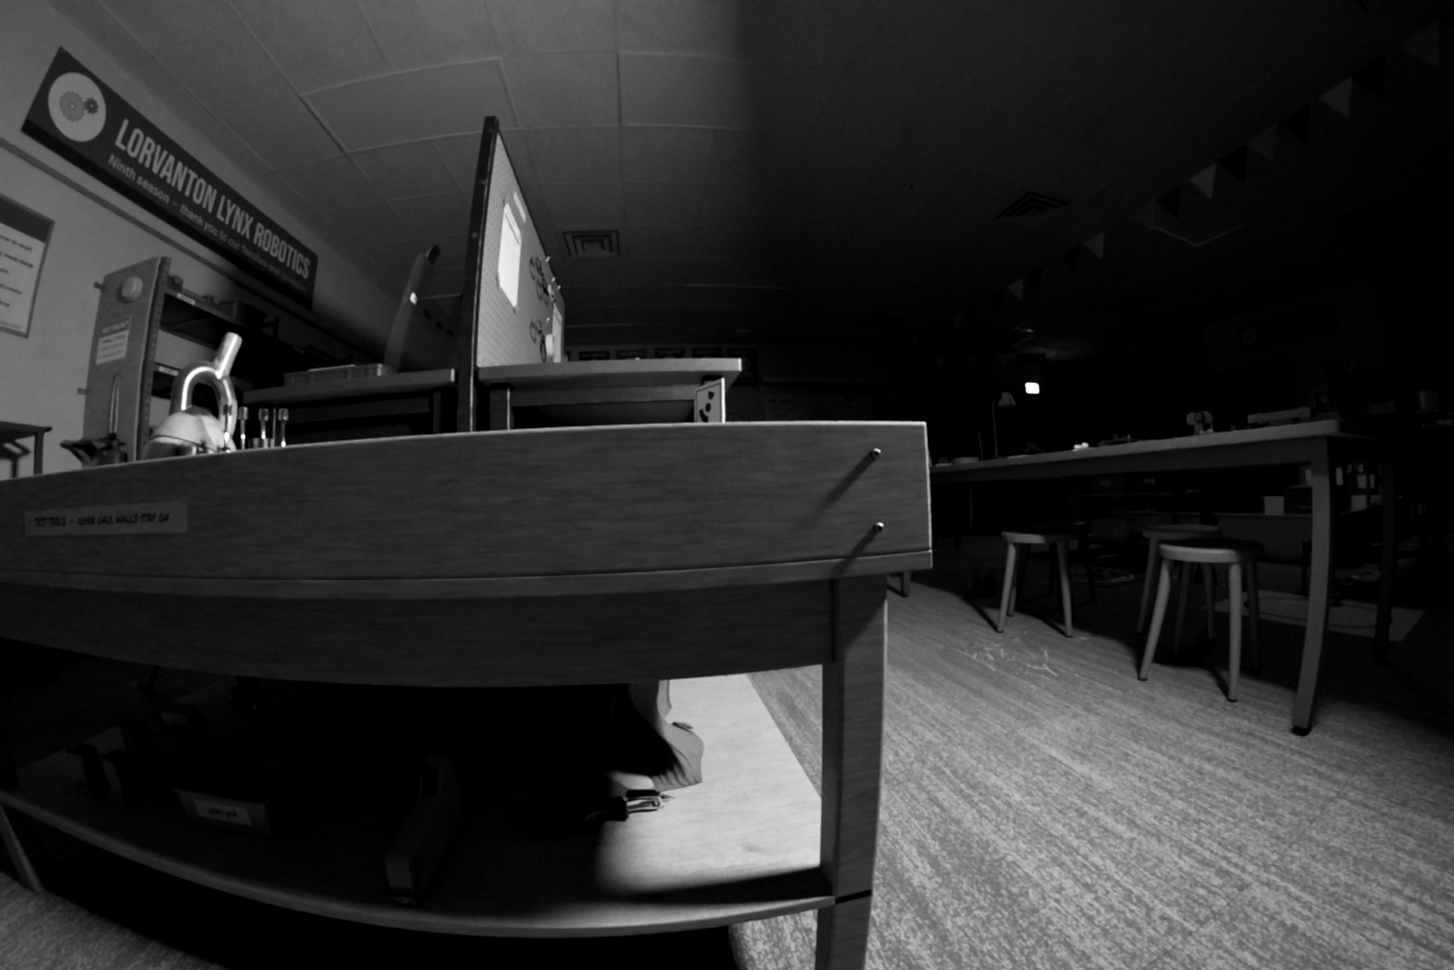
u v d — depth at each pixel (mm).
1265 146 1543
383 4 1349
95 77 813
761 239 4119
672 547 332
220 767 429
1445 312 2622
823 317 6194
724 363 1159
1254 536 2225
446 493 309
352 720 637
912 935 459
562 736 727
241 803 362
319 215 2807
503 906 355
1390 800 309
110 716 735
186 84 1253
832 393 7503
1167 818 535
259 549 284
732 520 339
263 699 525
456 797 481
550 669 355
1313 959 192
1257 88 1421
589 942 475
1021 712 1026
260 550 284
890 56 1989
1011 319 5999
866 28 1814
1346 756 455
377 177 2589
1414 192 1395
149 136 1270
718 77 2188
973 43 1808
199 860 294
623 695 677
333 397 1058
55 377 1060
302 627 323
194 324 1775
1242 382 5431
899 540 358
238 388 1978
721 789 579
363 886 343
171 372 1492
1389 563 688
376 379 1030
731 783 593
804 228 3928
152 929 273
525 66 1961
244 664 311
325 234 3073
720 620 376
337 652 328
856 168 3045
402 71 1781
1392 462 680
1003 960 387
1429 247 1808
